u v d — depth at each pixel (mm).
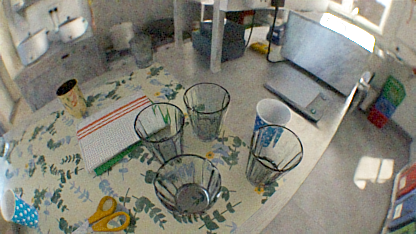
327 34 492
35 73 811
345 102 524
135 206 254
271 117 393
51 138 317
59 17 1059
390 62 1466
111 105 417
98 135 342
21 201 127
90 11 1285
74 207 216
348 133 1591
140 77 537
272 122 398
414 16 852
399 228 521
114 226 215
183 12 2183
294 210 1027
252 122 429
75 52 1046
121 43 1526
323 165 1306
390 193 981
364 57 415
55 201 206
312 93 513
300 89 522
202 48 664
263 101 362
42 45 825
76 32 1004
